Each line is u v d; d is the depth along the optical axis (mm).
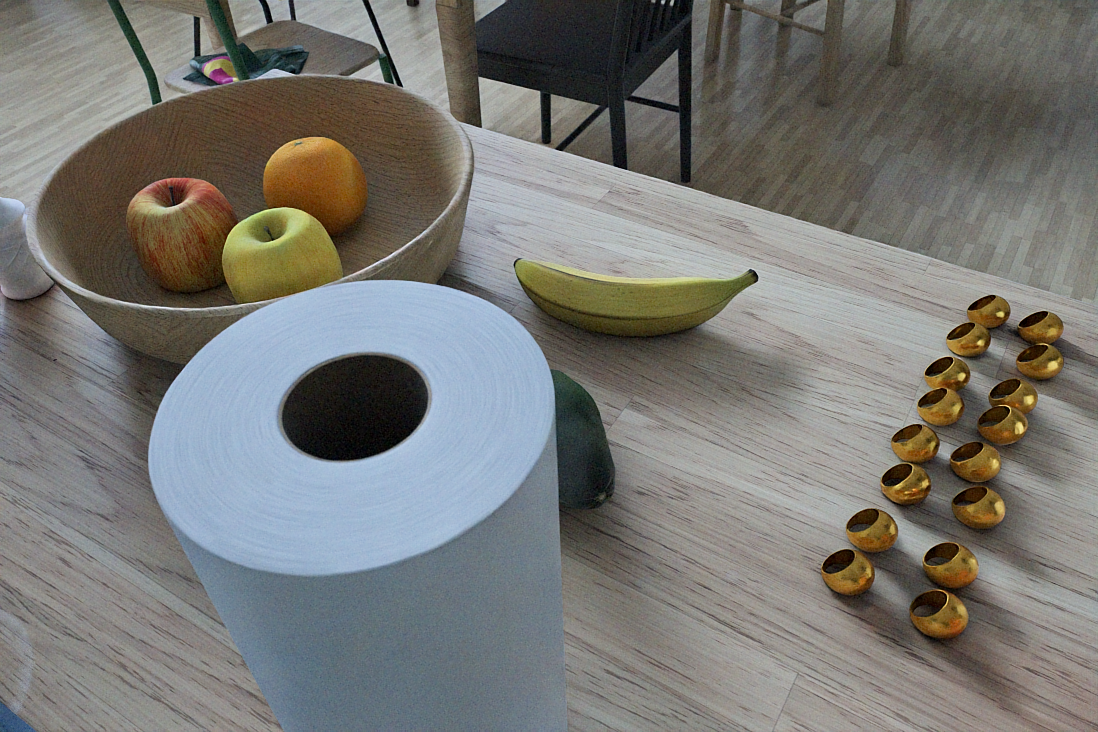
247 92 717
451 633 238
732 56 2935
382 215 701
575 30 2044
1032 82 2737
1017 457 517
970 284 632
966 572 446
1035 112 2604
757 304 624
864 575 445
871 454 523
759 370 577
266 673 257
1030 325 597
